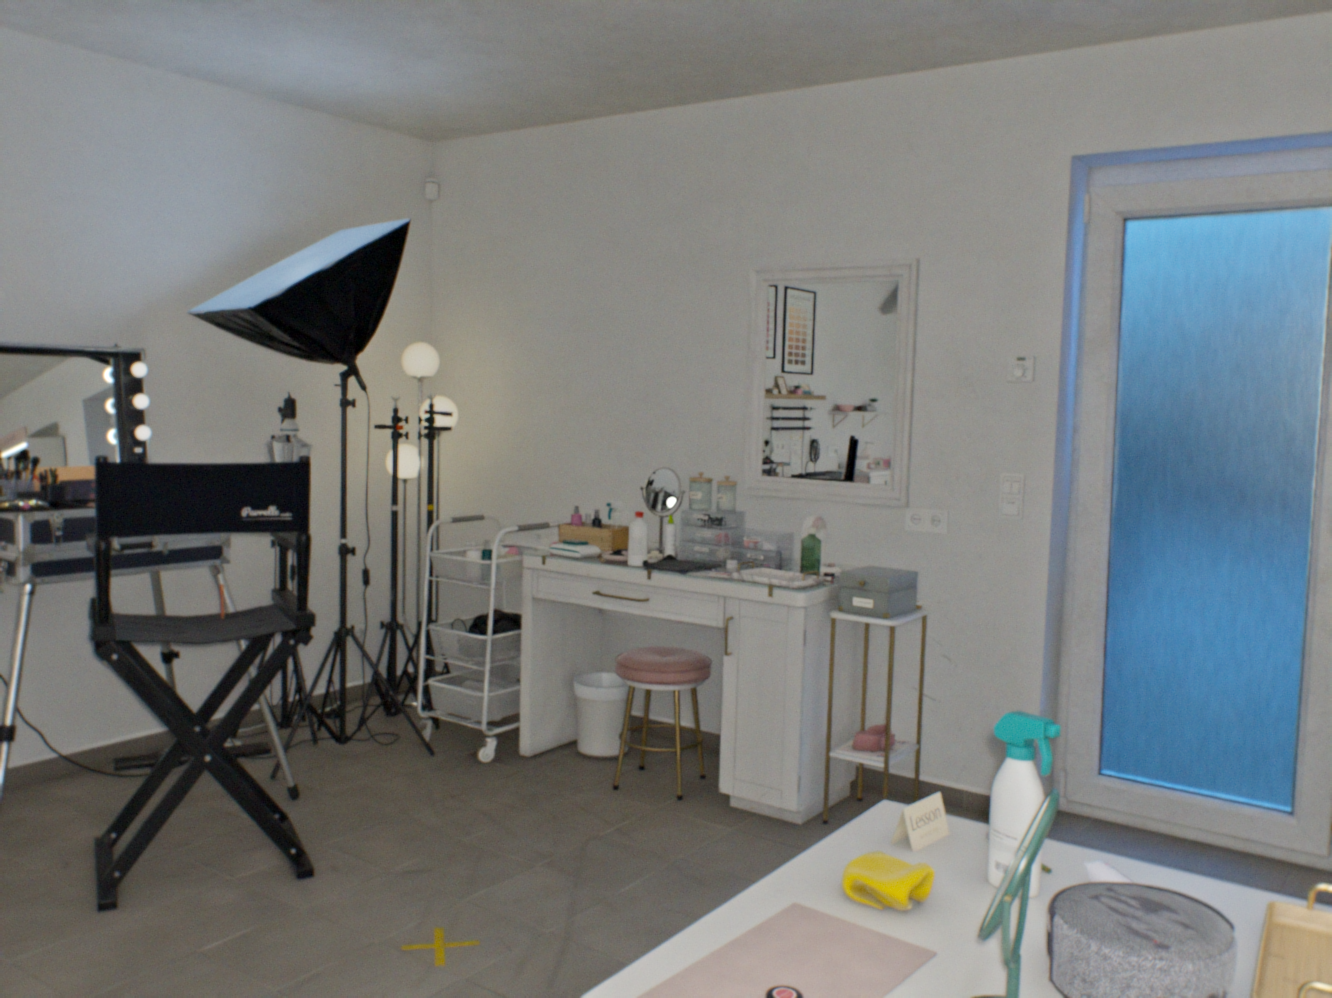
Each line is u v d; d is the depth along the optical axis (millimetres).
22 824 3557
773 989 1155
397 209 5077
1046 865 1556
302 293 3825
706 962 1257
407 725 4718
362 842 3491
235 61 4004
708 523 4259
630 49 3735
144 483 2956
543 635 4353
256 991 2618
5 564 3270
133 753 4224
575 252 4777
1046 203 3668
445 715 4481
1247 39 3318
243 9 3445
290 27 3606
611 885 3236
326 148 4746
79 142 3916
